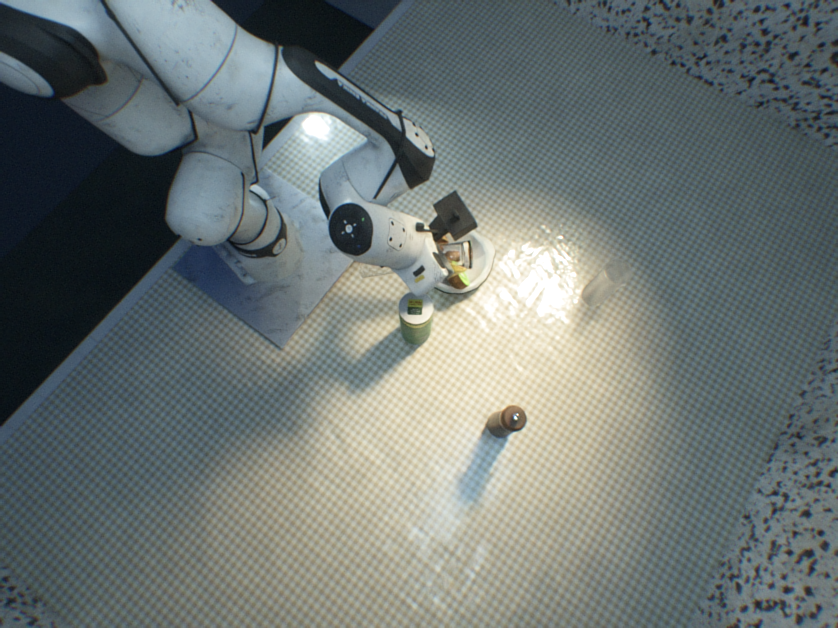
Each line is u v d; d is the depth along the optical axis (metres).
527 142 1.267
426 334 1.050
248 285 1.135
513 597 0.963
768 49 1.172
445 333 1.117
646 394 1.081
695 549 0.992
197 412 1.060
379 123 0.651
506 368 1.095
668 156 1.259
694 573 0.979
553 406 1.071
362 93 0.652
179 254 1.169
